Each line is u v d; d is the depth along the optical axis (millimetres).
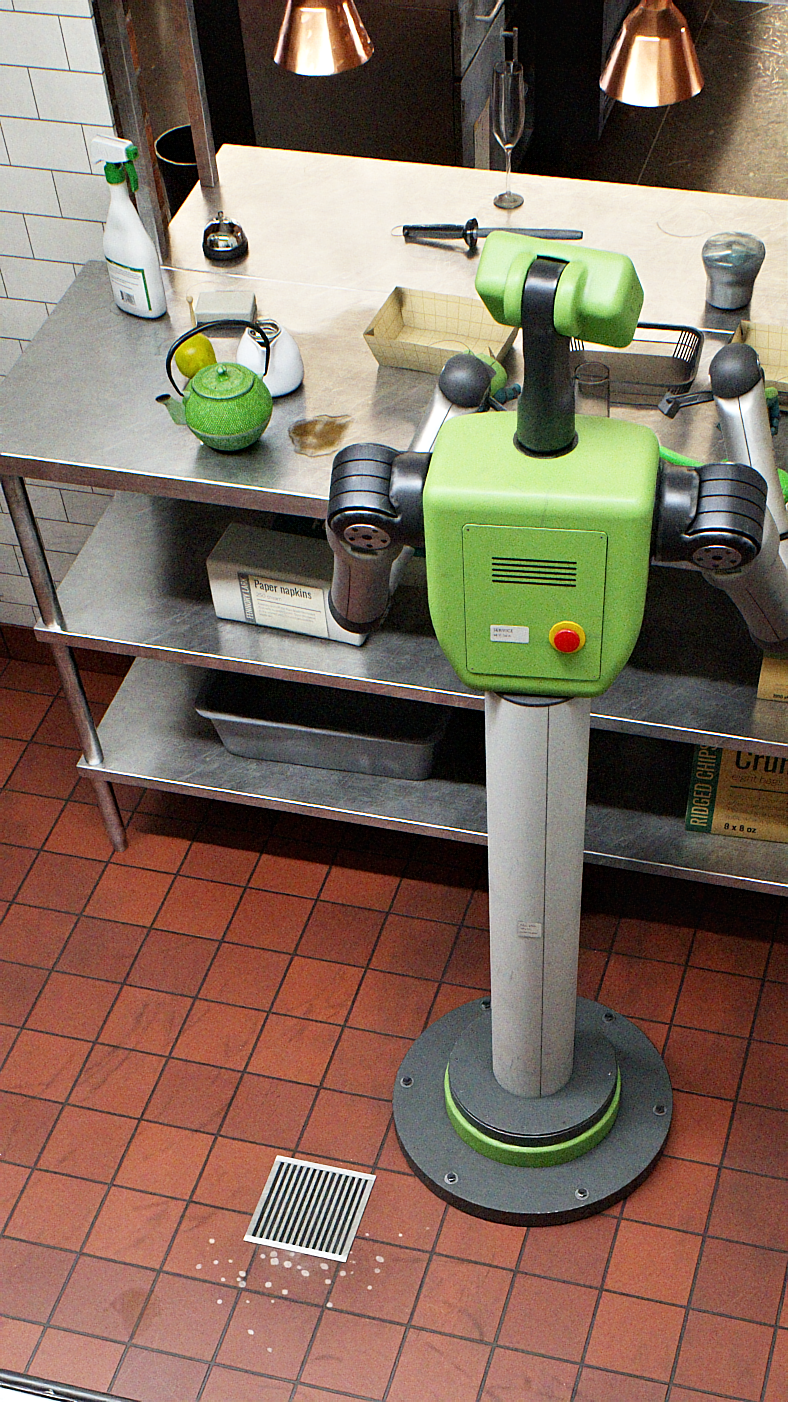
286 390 2644
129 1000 3244
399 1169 3012
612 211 2919
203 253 2892
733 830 3060
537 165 4863
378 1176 3006
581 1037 2976
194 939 3322
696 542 1965
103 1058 3170
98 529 3092
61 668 3031
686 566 2452
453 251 2868
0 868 3443
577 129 4747
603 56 4591
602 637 2038
